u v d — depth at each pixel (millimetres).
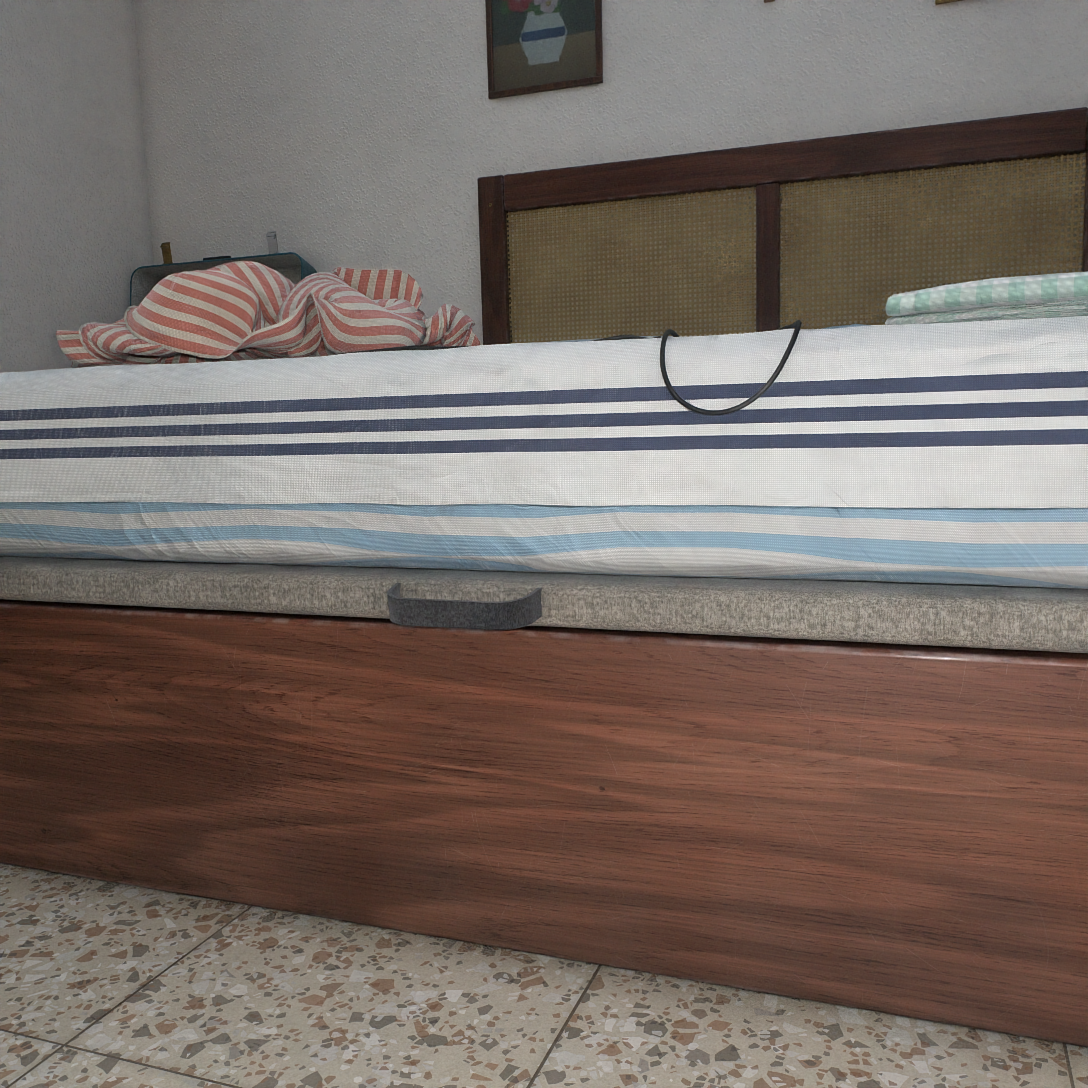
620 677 953
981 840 859
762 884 930
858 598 872
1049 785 835
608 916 988
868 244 2652
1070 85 2474
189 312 1210
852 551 885
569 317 2957
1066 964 848
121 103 3322
